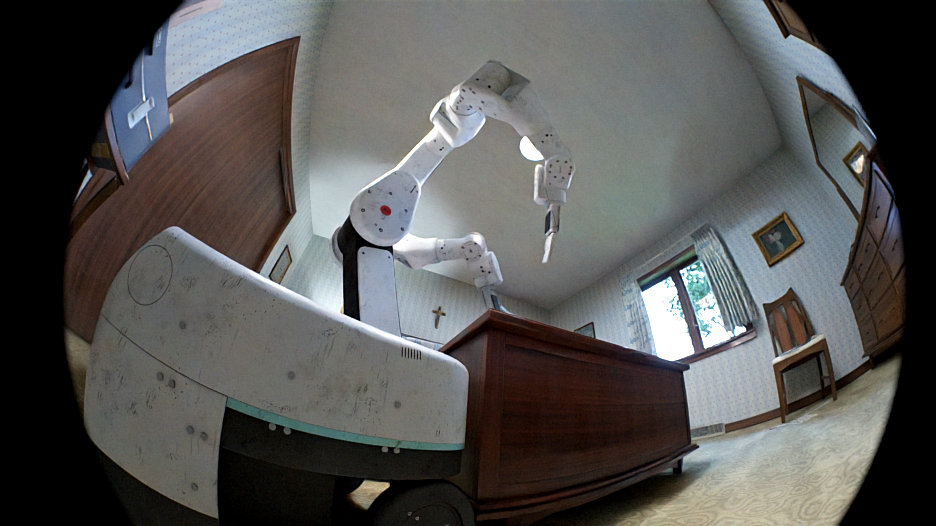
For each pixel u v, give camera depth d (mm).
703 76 971
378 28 1016
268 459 146
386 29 1035
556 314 4338
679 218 2378
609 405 629
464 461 456
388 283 551
